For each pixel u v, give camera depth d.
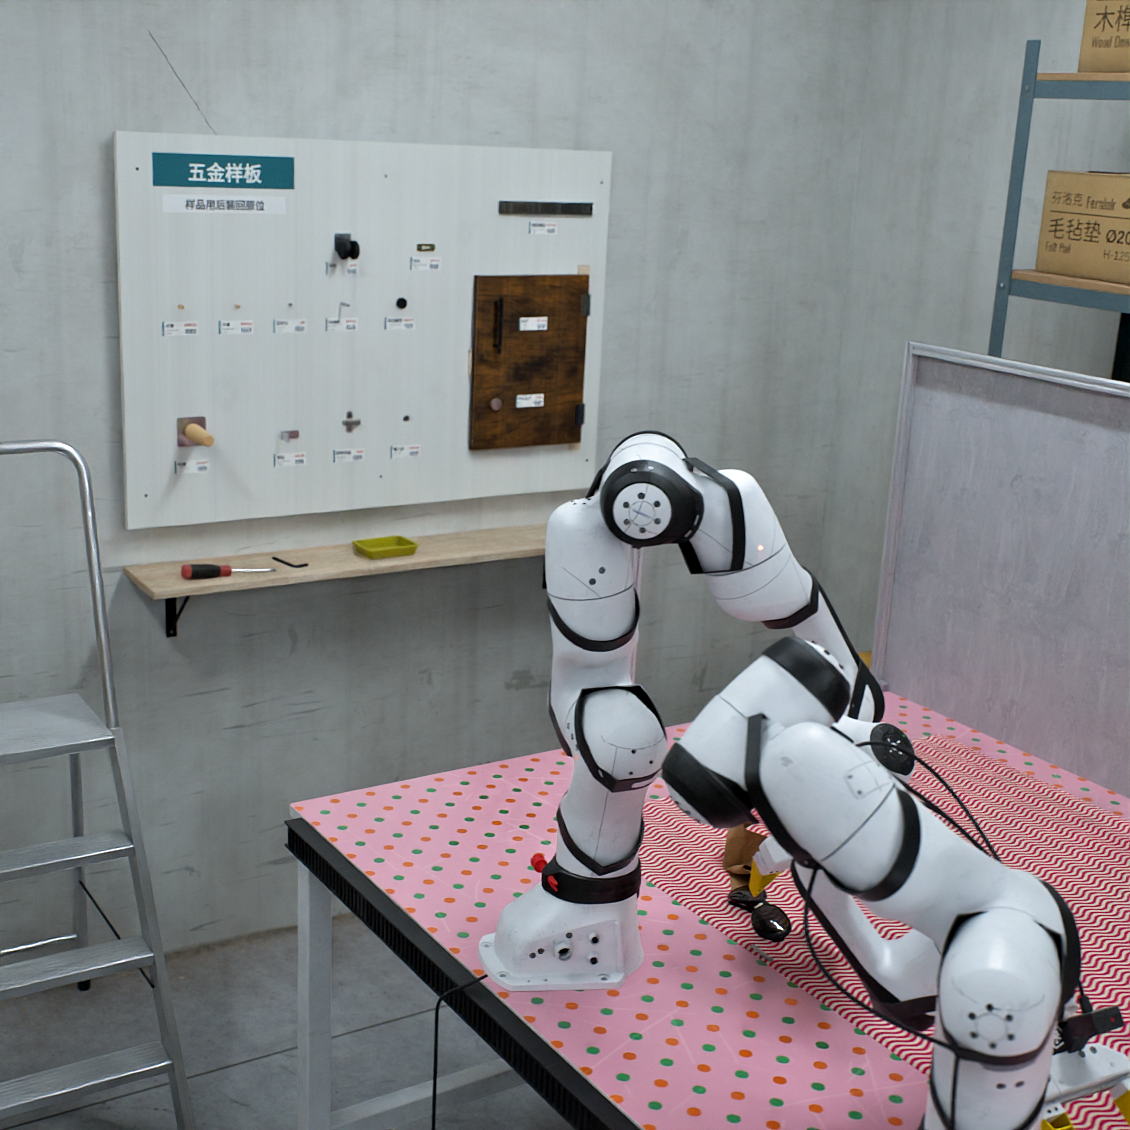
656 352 3.949
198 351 3.278
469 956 2.130
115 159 3.095
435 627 3.816
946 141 3.867
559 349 3.720
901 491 3.133
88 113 3.075
